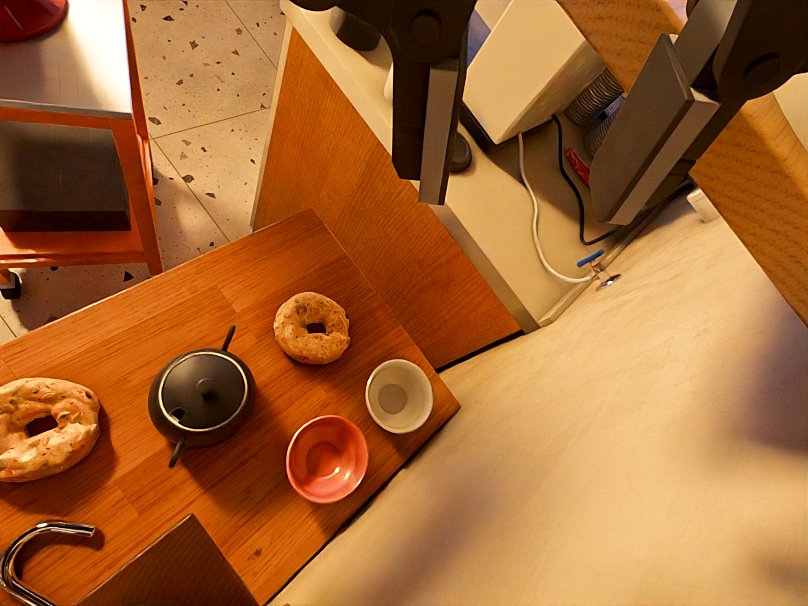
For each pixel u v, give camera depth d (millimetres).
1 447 354
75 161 1017
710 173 131
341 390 524
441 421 569
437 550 297
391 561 328
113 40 711
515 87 684
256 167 1582
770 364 237
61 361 413
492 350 819
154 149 1436
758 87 71
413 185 748
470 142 794
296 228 574
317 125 852
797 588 133
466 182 752
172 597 292
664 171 91
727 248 450
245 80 1695
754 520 162
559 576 202
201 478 430
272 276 536
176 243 1361
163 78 1541
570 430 324
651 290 495
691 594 153
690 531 176
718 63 72
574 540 217
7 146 965
